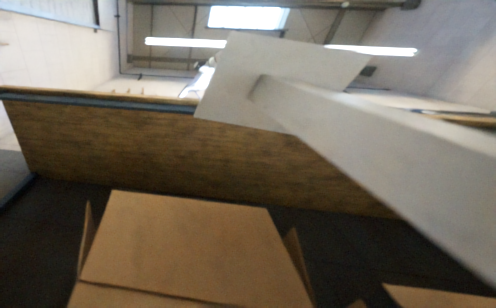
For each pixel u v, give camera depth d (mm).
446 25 2614
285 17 3800
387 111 174
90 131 649
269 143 587
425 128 130
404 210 124
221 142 607
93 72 2328
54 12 1417
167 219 327
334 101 197
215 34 4073
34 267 494
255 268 265
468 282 504
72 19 1587
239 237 303
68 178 793
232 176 676
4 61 1085
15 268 490
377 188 141
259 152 609
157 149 654
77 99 563
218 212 342
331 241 597
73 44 1802
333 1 3154
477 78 2301
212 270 261
